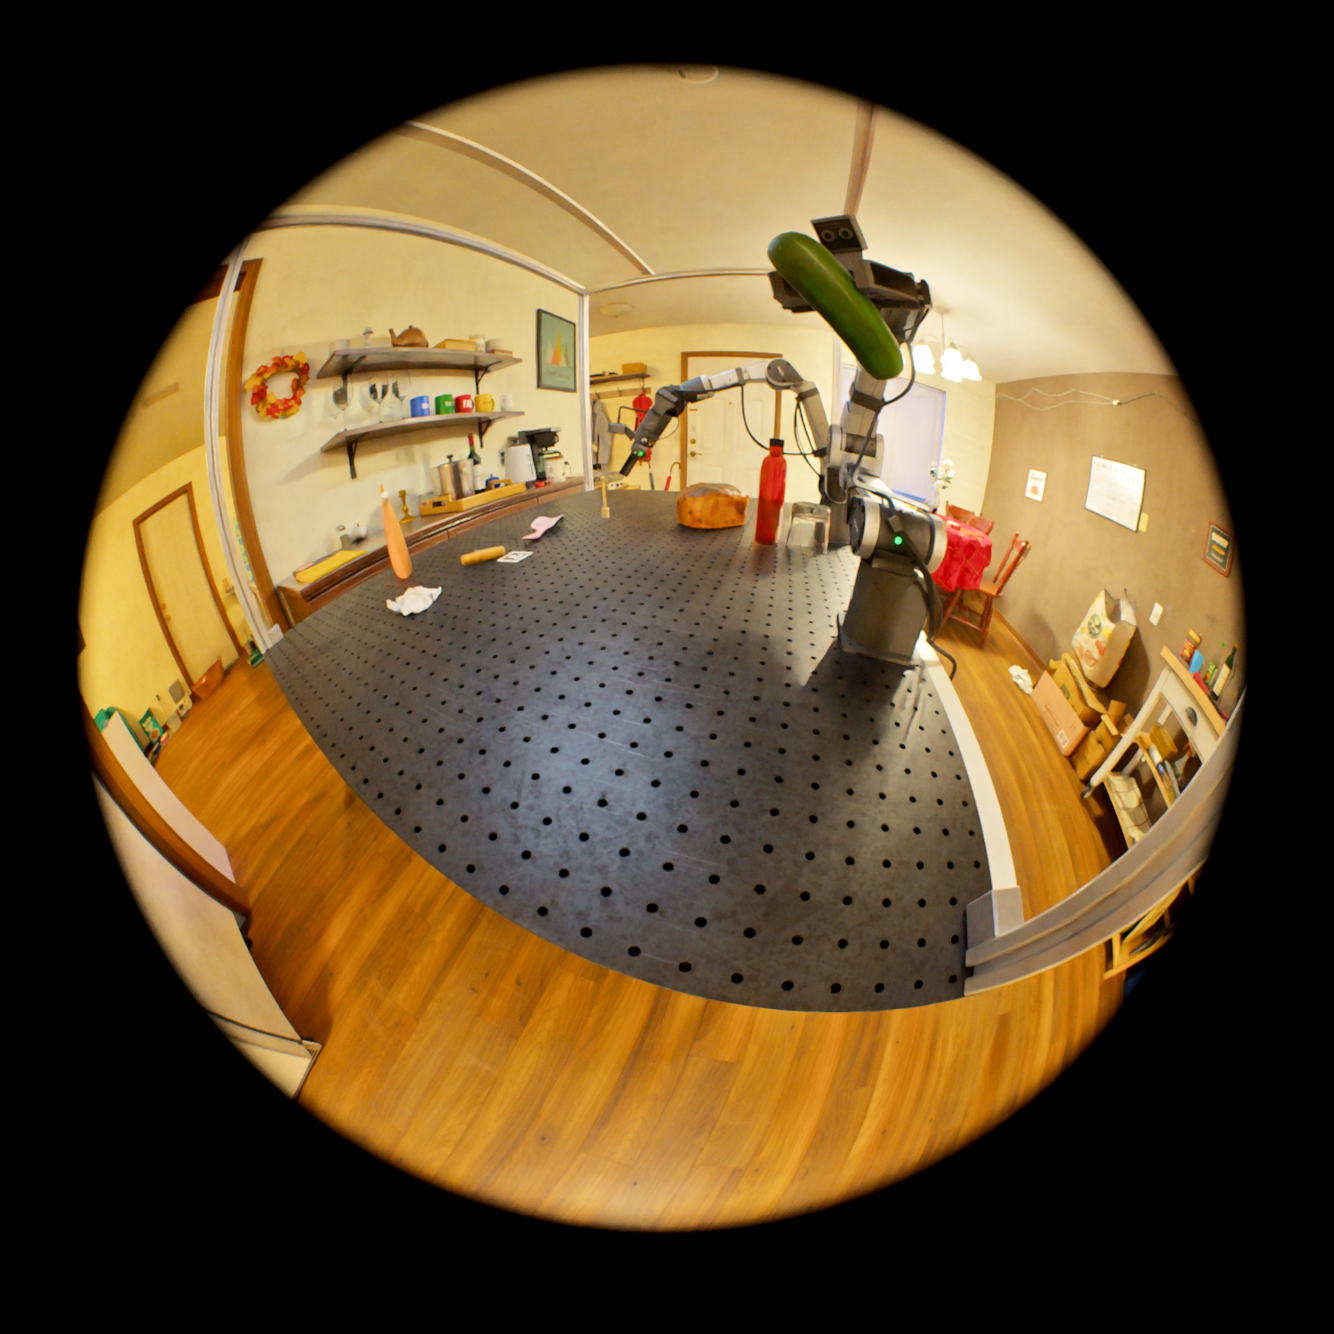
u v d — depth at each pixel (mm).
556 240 853
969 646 1791
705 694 273
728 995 95
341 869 636
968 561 1634
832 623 372
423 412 869
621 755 222
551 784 200
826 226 104
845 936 111
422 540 852
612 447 3478
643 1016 476
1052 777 805
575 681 287
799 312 198
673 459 3371
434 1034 308
